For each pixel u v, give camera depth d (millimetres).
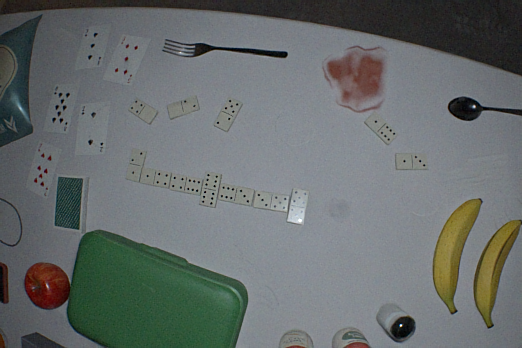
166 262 410
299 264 488
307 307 477
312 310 476
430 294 481
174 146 514
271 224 497
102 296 393
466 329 470
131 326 387
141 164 502
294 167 511
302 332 452
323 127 522
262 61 539
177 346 385
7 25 560
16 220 488
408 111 528
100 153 511
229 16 553
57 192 486
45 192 498
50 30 553
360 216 500
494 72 544
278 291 481
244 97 528
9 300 461
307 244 493
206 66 537
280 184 507
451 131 524
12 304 460
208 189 497
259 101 527
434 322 473
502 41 1372
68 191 486
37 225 488
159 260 410
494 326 470
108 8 560
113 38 547
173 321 391
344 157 514
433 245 494
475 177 512
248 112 524
